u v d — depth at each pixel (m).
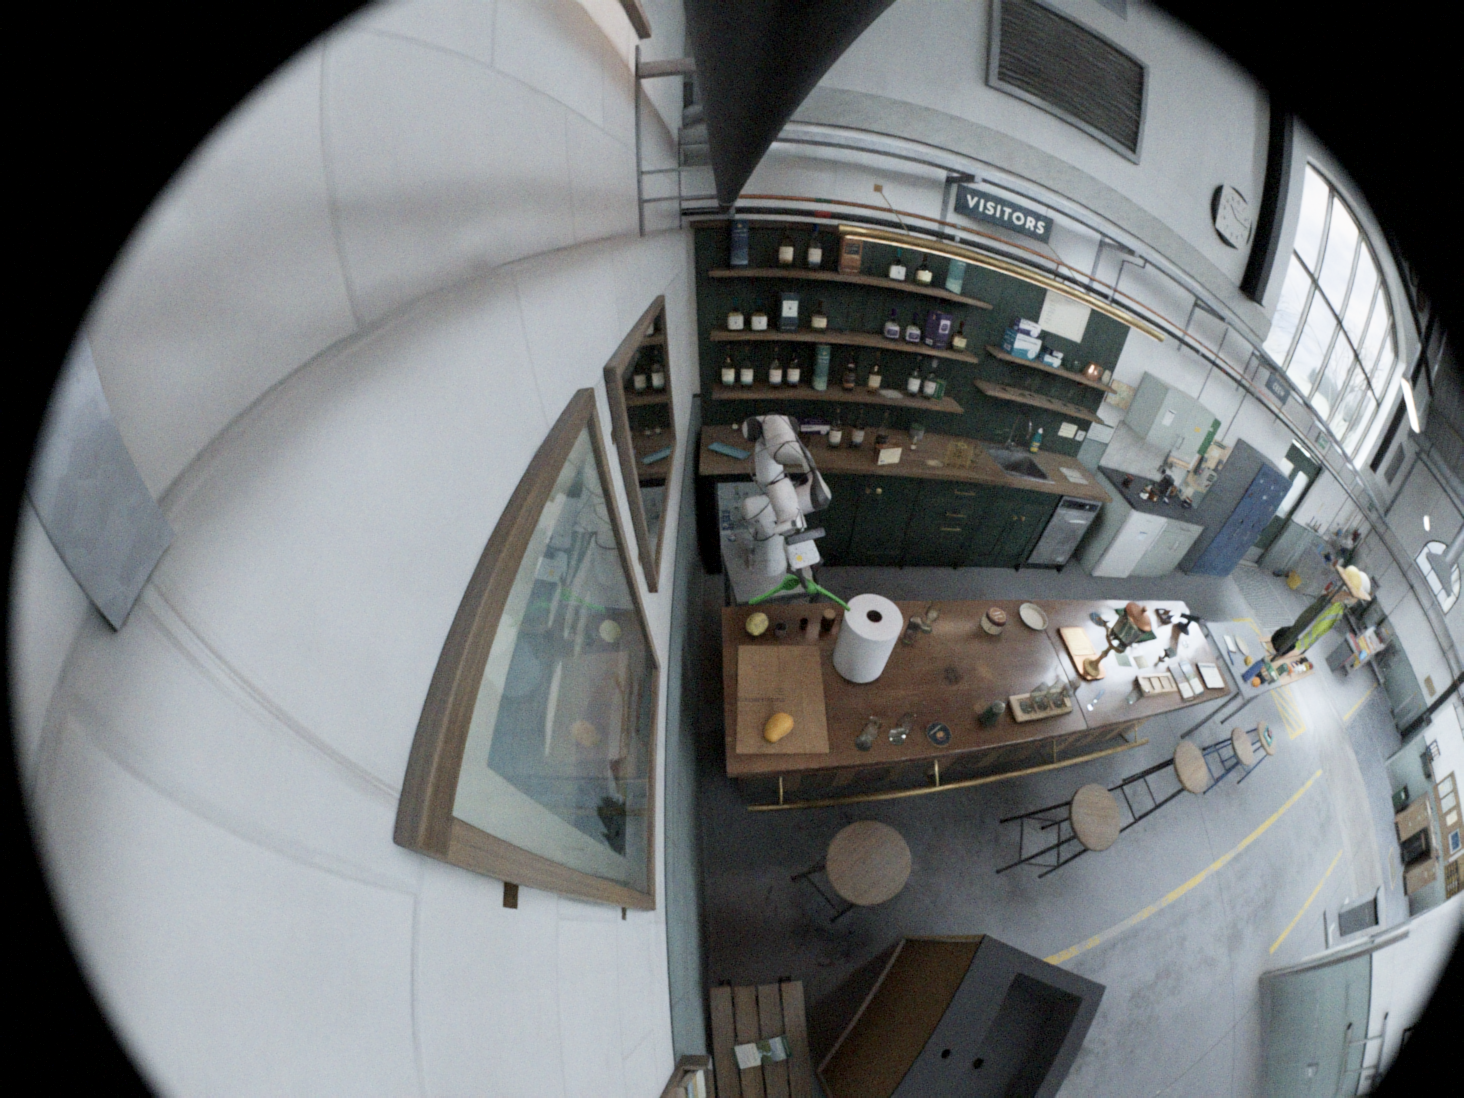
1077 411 2.384
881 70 0.749
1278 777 2.039
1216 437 2.433
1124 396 2.334
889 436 2.696
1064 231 1.413
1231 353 1.667
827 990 1.638
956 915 1.833
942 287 1.899
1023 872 1.938
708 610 2.937
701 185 1.401
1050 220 1.242
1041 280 1.196
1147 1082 0.956
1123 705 1.481
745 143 0.133
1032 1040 0.883
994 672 1.569
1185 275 1.314
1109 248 1.365
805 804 1.994
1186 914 1.596
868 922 1.837
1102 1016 1.349
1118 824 1.429
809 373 2.420
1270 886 1.489
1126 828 1.914
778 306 1.986
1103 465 2.930
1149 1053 1.090
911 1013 1.125
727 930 1.811
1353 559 3.394
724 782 2.259
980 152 1.092
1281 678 2.120
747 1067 1.110
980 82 0.680
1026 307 1.922
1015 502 2.675
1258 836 1.776
